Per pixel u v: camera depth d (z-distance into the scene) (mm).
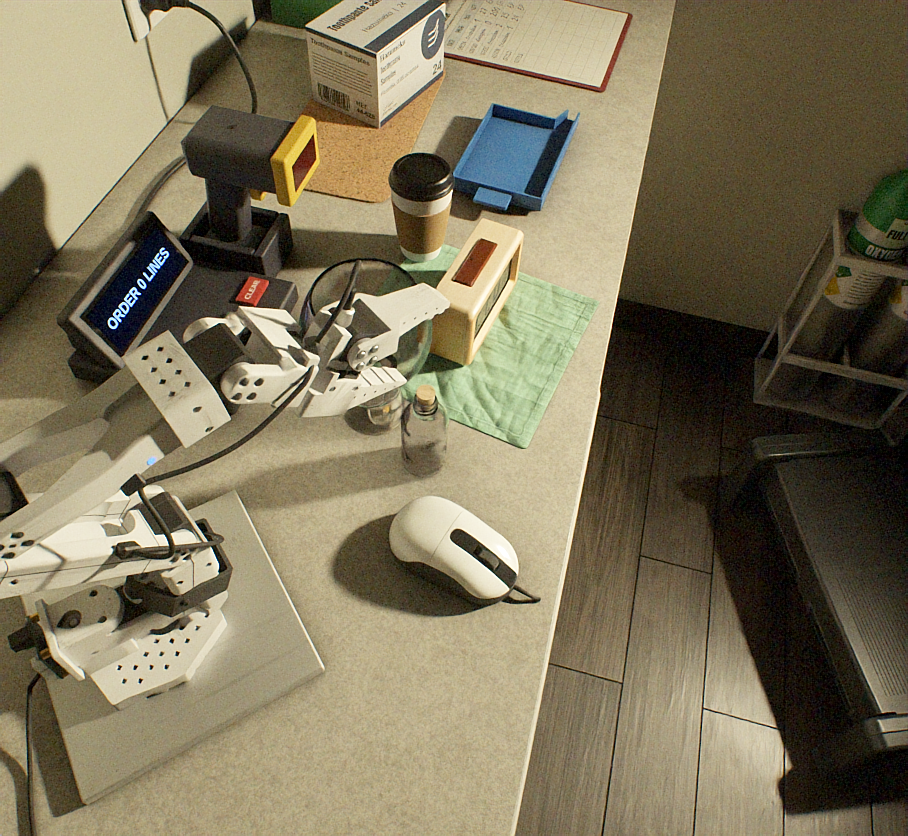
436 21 986
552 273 851
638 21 1195
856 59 1385
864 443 1589
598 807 1353
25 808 516
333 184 914
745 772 1402
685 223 1741
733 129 1543
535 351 781
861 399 1838
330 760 545
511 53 1109
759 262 1772
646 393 1911
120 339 699
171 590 509
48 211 800
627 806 1357
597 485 1744
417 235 806
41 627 525
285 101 1013
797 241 1704
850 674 1342
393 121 996
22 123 736
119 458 395
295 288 779
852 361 1794
